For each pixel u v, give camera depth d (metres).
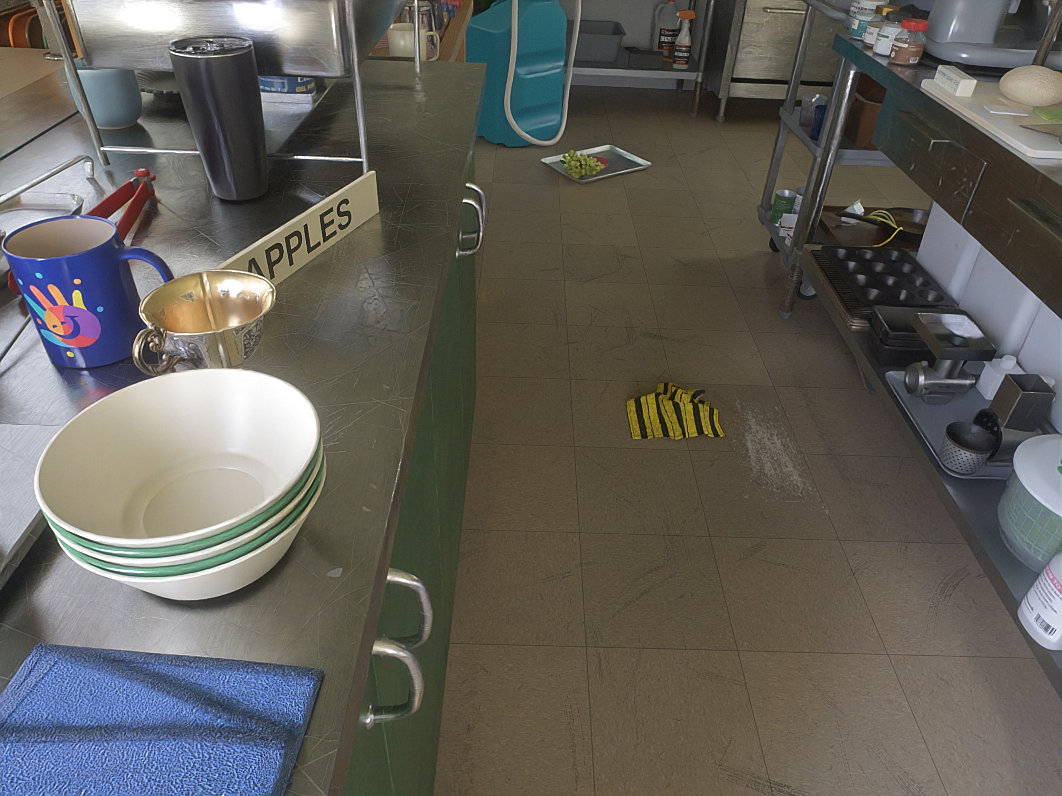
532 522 1.754
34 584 0.448
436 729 1.172
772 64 4.040
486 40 3.576
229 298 0.589
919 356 1.861
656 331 2.454
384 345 0.668
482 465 1.904
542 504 1.802
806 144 2.395
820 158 2.335
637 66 4.208
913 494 1.885
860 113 2.336
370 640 0.454
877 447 2.027
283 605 0.443
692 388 2.208
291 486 0.408
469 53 3.706
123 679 0.392
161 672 0.399
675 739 1.347
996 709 1.421
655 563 1.671
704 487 1.873
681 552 1.700
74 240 0.633
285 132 1.019
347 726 0.397
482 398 2.127
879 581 1.657
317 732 0.382
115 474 0.453
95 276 0.586
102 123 1.072
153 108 1.171
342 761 0.387
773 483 1.895
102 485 0.443
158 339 0.511
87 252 0.574
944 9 1.815
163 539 0.369
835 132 2.164
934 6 1.861
